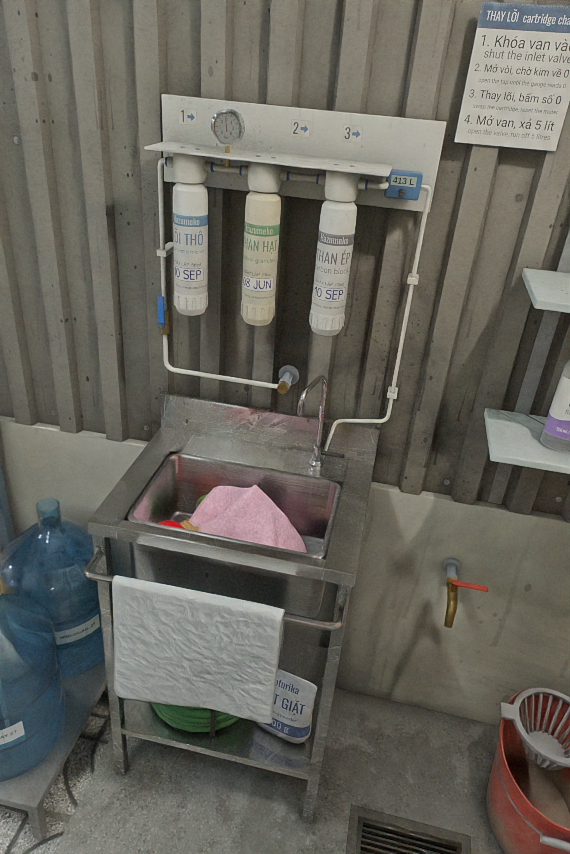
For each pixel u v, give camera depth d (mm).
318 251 1164
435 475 1490
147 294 1391
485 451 1408
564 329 1253
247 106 1155
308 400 1437
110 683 1451
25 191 1357
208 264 1328
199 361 1471
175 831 1524
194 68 1174
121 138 1262
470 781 1682
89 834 1506
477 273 1247
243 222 1292
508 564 1544
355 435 1431
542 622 1610
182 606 1170
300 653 1758
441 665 1757
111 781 1613
